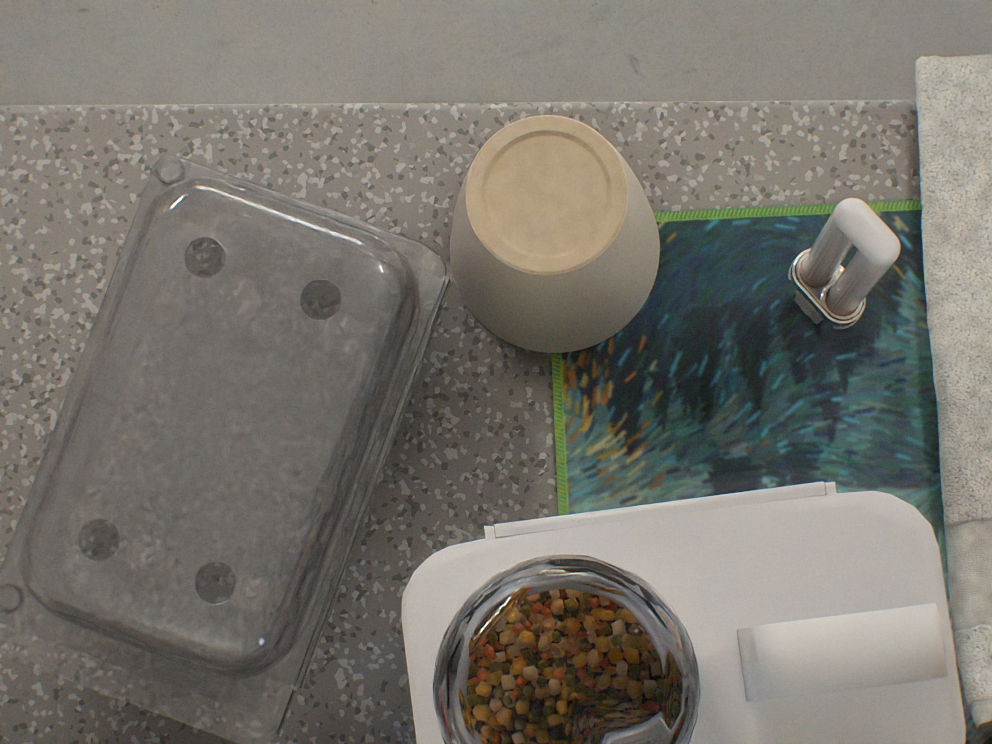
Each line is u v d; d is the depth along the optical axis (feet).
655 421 3.201
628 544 2.698
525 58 6.344
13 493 3.216
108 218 3.253
